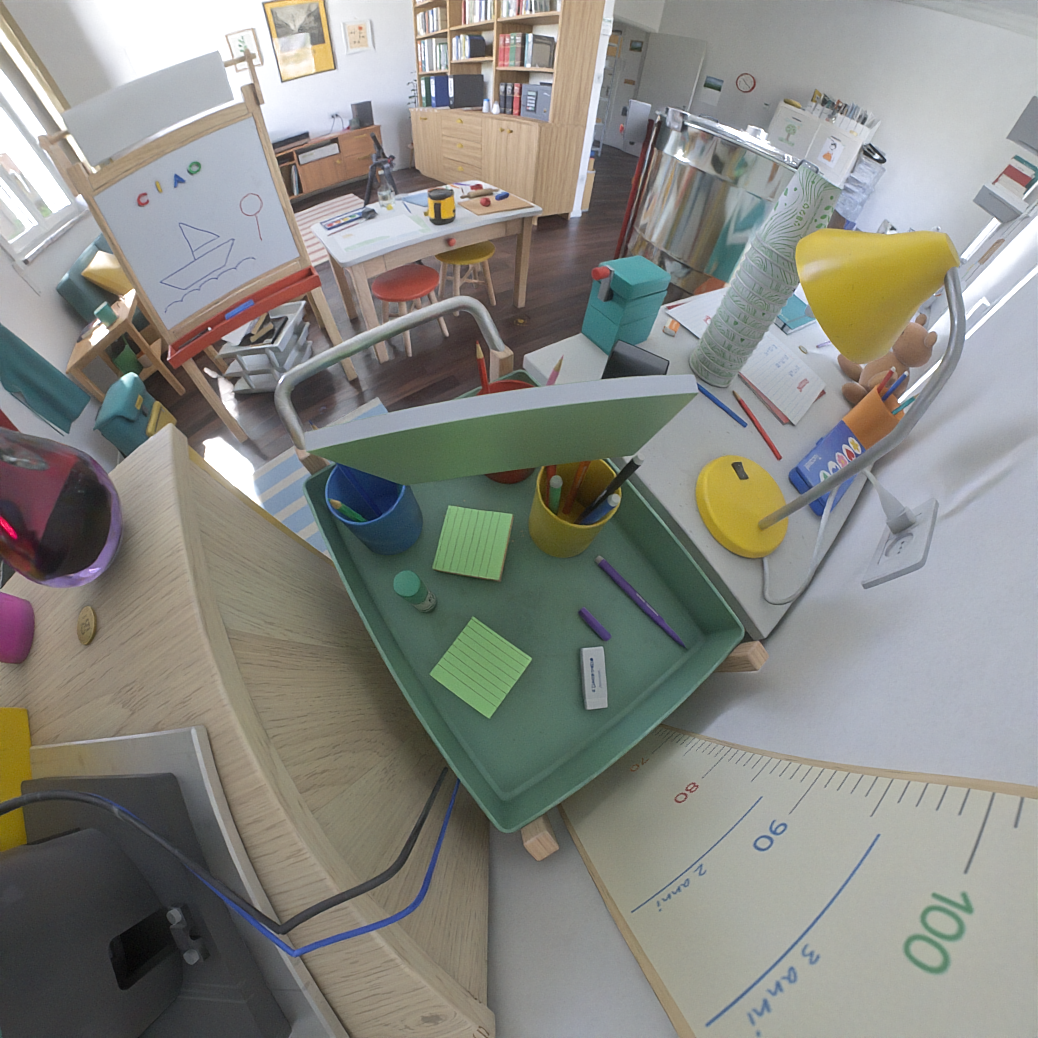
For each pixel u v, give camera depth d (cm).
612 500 26.5
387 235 101.1
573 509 42.9
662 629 37.7
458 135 188.3
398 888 12.6
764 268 30.0
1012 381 15.0
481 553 38.4
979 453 17.2
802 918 5.6
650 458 41.5
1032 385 11.6
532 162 163.3
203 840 8.0
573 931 12.8
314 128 192.1
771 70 147.0
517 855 25.8
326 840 11.0
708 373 46.7
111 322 84.5
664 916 10.4
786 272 28.7
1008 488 11.4
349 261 93.9
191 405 133.1
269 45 99.1
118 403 87.2
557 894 17.3
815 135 157.8
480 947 12.3
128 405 91.4
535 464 29.9
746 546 35.4
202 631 12.9
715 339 42.2
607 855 18.7
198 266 70.5
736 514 36.6
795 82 140.5
